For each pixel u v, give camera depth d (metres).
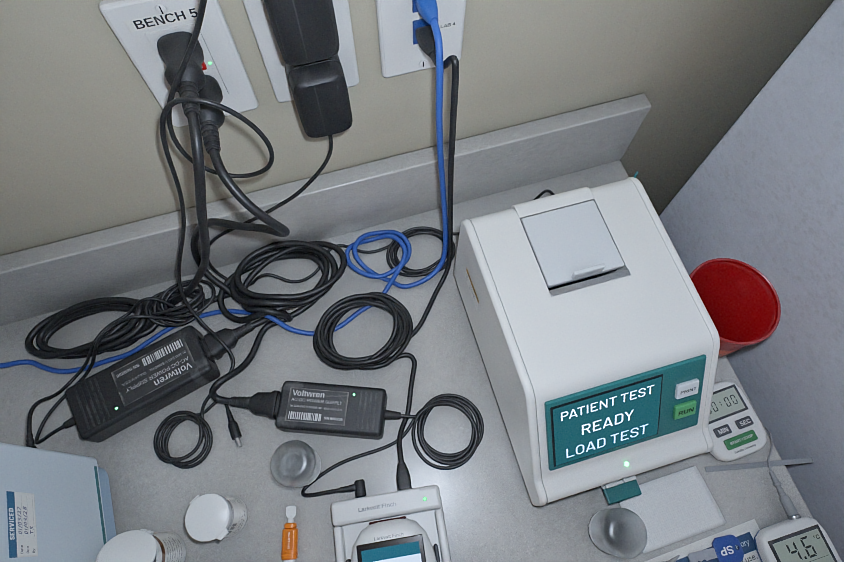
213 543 0.514
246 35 0.388
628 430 0.464
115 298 0.582
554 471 0.474
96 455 0.544
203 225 0.402
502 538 0.517
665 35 0.526
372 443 0.550
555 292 0.454
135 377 0.541
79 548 0.443
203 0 0.301
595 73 0.547
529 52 0.491
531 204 0.488
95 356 0.562
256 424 0.557
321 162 0.542
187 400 0.566
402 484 0.512
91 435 0.522
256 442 0.550
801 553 0.494
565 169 0.663
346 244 0.638
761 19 0.549
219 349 0.563
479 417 0.557
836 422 0.521
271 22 0.341
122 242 0.527
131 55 0.369
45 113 0.396
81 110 0.403
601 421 0.451
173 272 0.604
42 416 0.559
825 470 0.552
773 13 0.546
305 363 0.582
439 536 0.496
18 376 0.575
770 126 0.501
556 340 0.440
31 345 0.566
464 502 0.529
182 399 0.567
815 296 0.504
